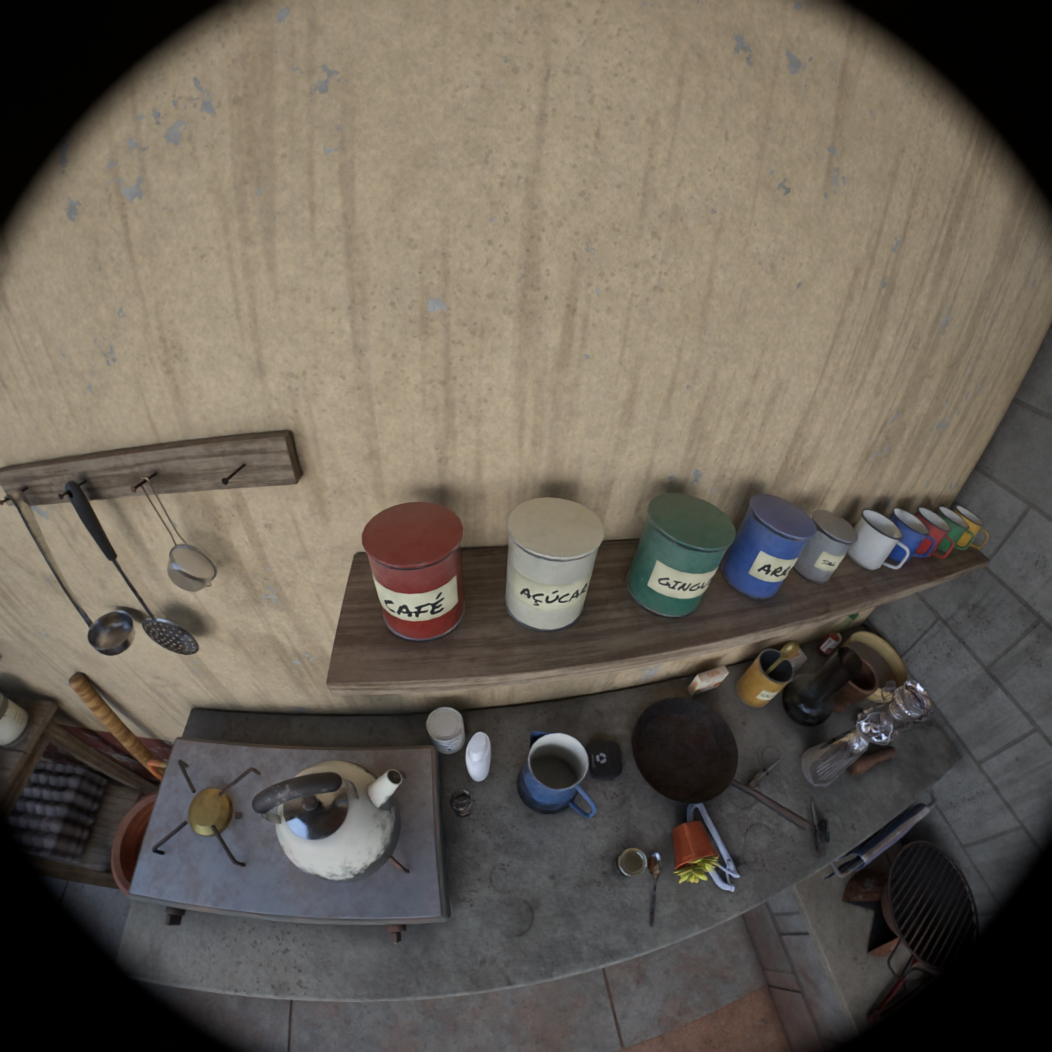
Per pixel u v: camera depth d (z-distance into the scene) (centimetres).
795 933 66.4
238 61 14.6
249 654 57.4
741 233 31.3
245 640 55.0
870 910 59.9
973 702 63.6
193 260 23.6
